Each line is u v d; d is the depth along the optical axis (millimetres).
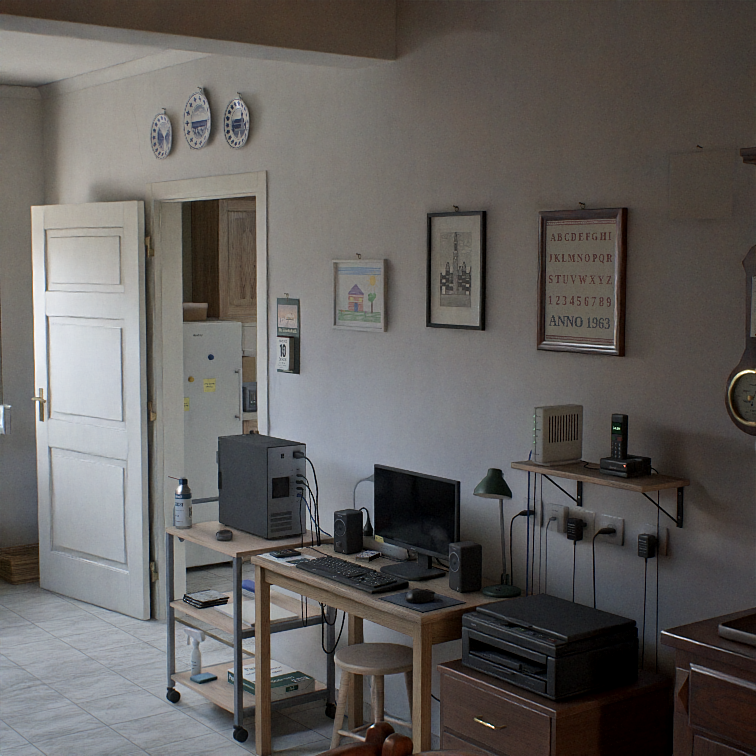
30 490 7399
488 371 4331
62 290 6703
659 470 3750
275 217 5356
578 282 3954
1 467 7286
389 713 4776
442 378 4530
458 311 4431
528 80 4102
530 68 4092
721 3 3486
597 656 3549
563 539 4085
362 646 4462
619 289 3808
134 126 6356
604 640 3561
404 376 4706
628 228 3796
